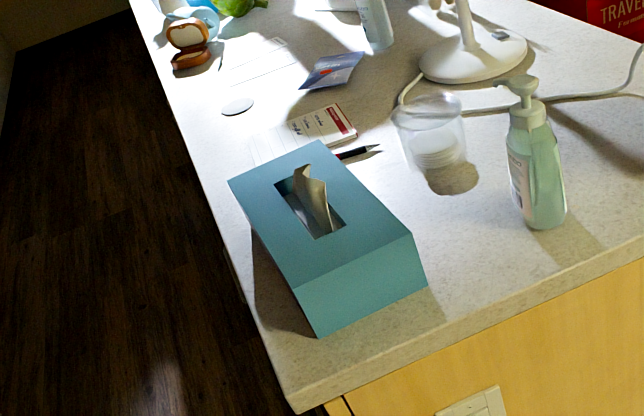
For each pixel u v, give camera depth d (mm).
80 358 2006
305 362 567
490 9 1048
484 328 577
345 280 555
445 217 669
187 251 2299
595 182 647
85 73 4197
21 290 2399
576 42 882
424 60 928
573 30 912
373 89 941
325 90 982
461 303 570
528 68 863
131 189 2779
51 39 4755
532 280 568
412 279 586
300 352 578
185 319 2013
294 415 1612
